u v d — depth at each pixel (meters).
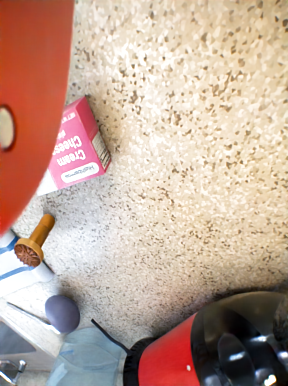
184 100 0.217
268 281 0.313
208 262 0.325
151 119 0.235
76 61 0.224
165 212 0.297
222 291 0.351
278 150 0.218
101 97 0.237
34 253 0.315
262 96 0.197
